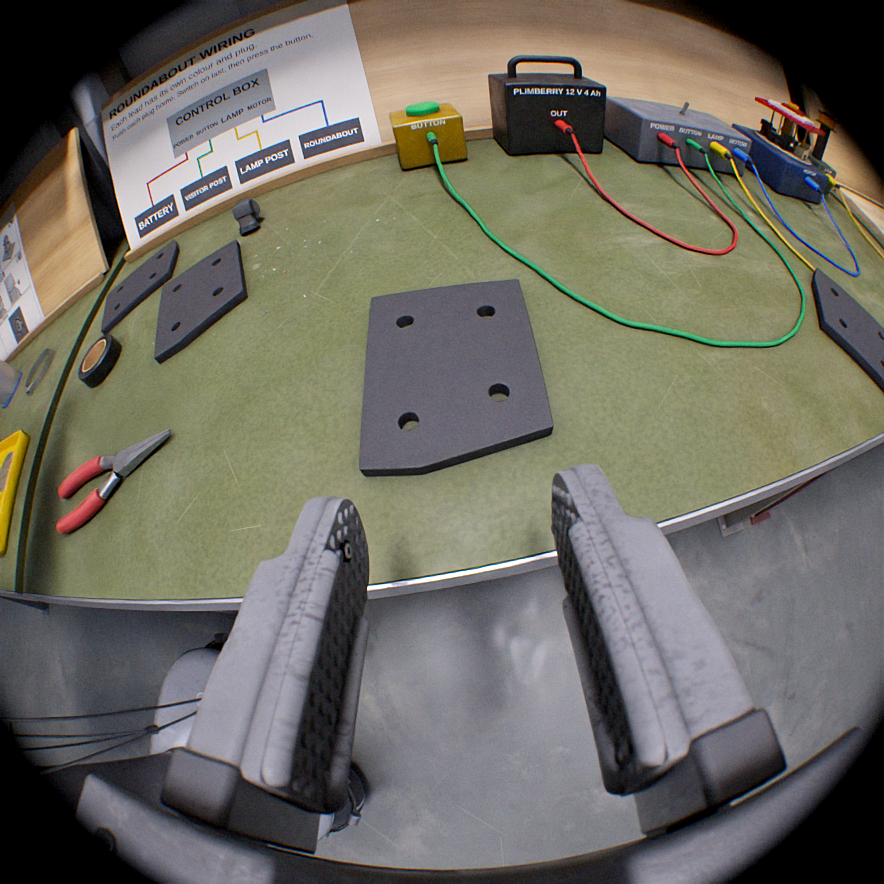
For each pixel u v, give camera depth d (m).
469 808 0.715
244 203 0.325
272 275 0.302
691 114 0.293
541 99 0.282
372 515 0.196
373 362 0.226
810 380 0.190
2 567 0.220
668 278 0.242
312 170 0.390
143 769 0.436
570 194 0.303
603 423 0.200
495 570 0.178
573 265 0.256
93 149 0.318
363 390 0.218
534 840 0.638
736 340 0.212
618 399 0.205
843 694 0.570
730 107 0.319
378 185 0.351
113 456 0.231
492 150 0.365
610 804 0.655
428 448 0.197
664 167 0.328
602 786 0.688
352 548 0.092
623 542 0.063
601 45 0.292
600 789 0.685
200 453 0.230
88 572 0.203
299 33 0.267
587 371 0.216
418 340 0.228
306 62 0.302
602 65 0.315
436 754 0.800
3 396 0.346
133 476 0.233
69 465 0.254
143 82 0.246
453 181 0.334
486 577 0.197
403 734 0.834
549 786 0.716
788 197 0.304
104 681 0.934
